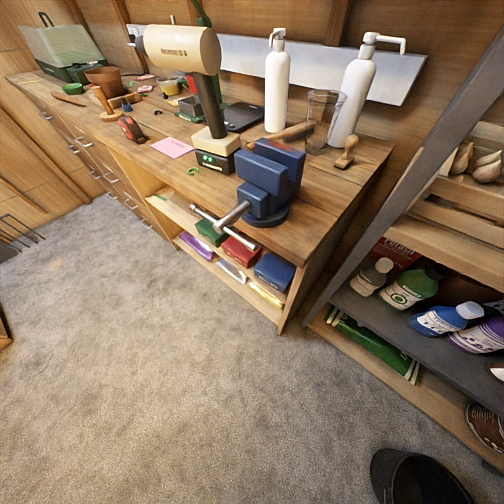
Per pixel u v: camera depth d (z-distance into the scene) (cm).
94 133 67.9
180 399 92.2
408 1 43.9
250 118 66.9
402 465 78.3
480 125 42.6
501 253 32.0
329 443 82.7
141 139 60.2
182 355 103.3
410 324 61.9
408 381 85.7
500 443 66.6
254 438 83.9
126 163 87.9
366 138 60.8
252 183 34.4
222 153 45.1
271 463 79.5
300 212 41.3
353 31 52.3
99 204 177.3
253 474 77.7
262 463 79.5
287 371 98.4
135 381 96.7
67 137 126.1
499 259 31.3
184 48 32.6
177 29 32.5
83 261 140.1
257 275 71.7
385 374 87.3
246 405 90.6
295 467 78.7
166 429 86.0
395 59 47.8
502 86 18.8
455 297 57.2
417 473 76.1
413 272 54.0
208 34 31.9
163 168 52.1
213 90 38.5
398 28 47.2
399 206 32.3
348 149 47.8
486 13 39.0
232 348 105.0
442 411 79.5
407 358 83.6
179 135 63.7
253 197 33.0
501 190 37.2
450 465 78.5
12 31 109.0
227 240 77.1
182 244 130.8
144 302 121.1
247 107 73.1
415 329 61.1
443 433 84.1
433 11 42.7
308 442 83.0
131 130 57.3
